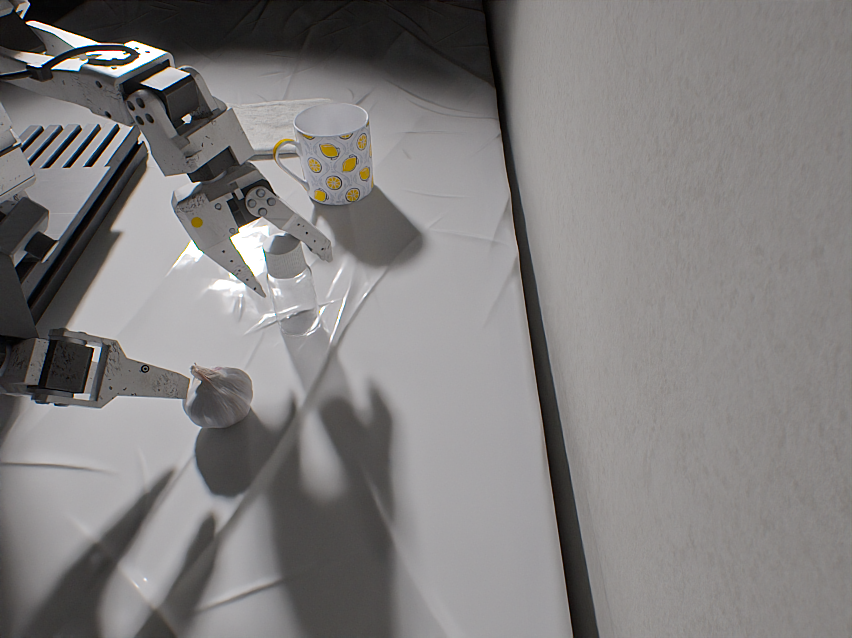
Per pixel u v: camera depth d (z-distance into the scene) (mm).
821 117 141
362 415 441
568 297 417
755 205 171
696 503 210
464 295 528
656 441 248
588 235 362
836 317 136
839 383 135
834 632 137
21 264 516
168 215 641
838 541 135
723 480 190
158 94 366
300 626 334
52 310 532
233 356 487
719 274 193
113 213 646
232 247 433
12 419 443
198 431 433
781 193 158
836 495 136
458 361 472
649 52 257
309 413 443
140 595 346
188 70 387
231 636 331
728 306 187
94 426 438
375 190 671
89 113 832
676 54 228
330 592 348
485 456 404
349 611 340
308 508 387
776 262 160
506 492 382
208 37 1054
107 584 353
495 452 405
